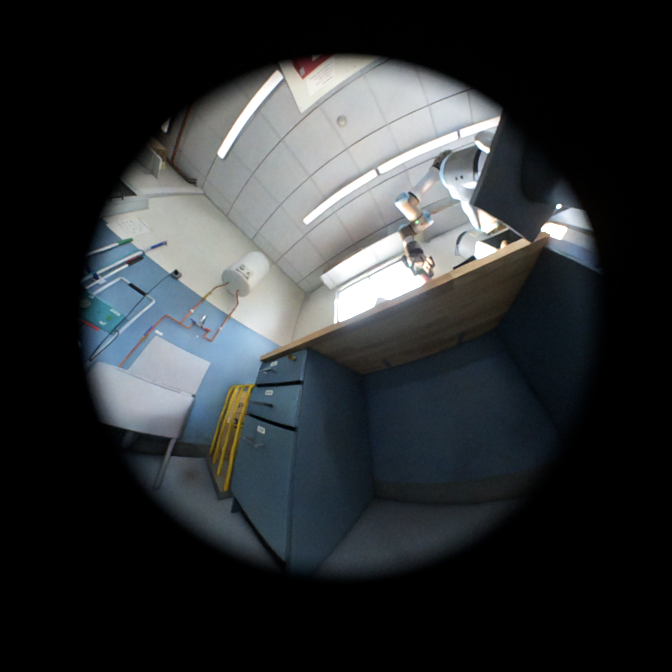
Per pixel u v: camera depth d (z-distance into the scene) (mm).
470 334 492
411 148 798
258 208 1313
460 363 516
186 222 765
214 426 593
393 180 1126
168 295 597
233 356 991
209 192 963
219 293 1046
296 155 887
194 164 633
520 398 268
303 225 1596
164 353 490
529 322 252
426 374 600
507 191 69
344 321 413
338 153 907
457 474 259
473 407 386
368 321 385
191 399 381
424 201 1279
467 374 484
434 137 647
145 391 221
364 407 680
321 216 1516
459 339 510
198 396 600
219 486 240
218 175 845
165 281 583
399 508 251
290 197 1275
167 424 243
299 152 865
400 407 598
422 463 364
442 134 598
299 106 294
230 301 1143
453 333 470
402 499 292
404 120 571
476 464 243
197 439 453
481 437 294
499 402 322
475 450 279
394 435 519
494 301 314
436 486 269
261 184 1079
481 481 192
